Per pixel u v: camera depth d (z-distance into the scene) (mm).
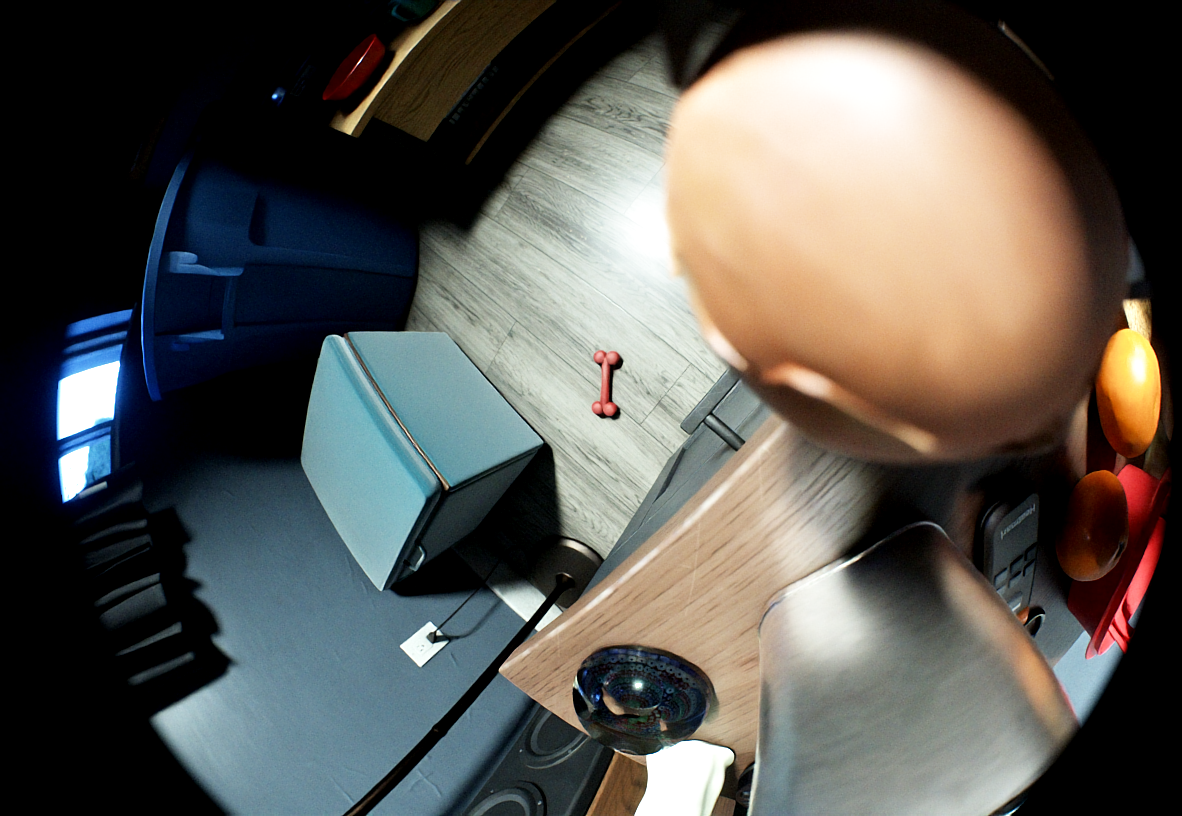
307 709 298
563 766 220
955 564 64
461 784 374
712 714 143
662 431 764
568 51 619
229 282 325
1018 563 65
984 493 83
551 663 170
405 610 663
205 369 387
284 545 531
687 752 140
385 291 824
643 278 712
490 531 994
